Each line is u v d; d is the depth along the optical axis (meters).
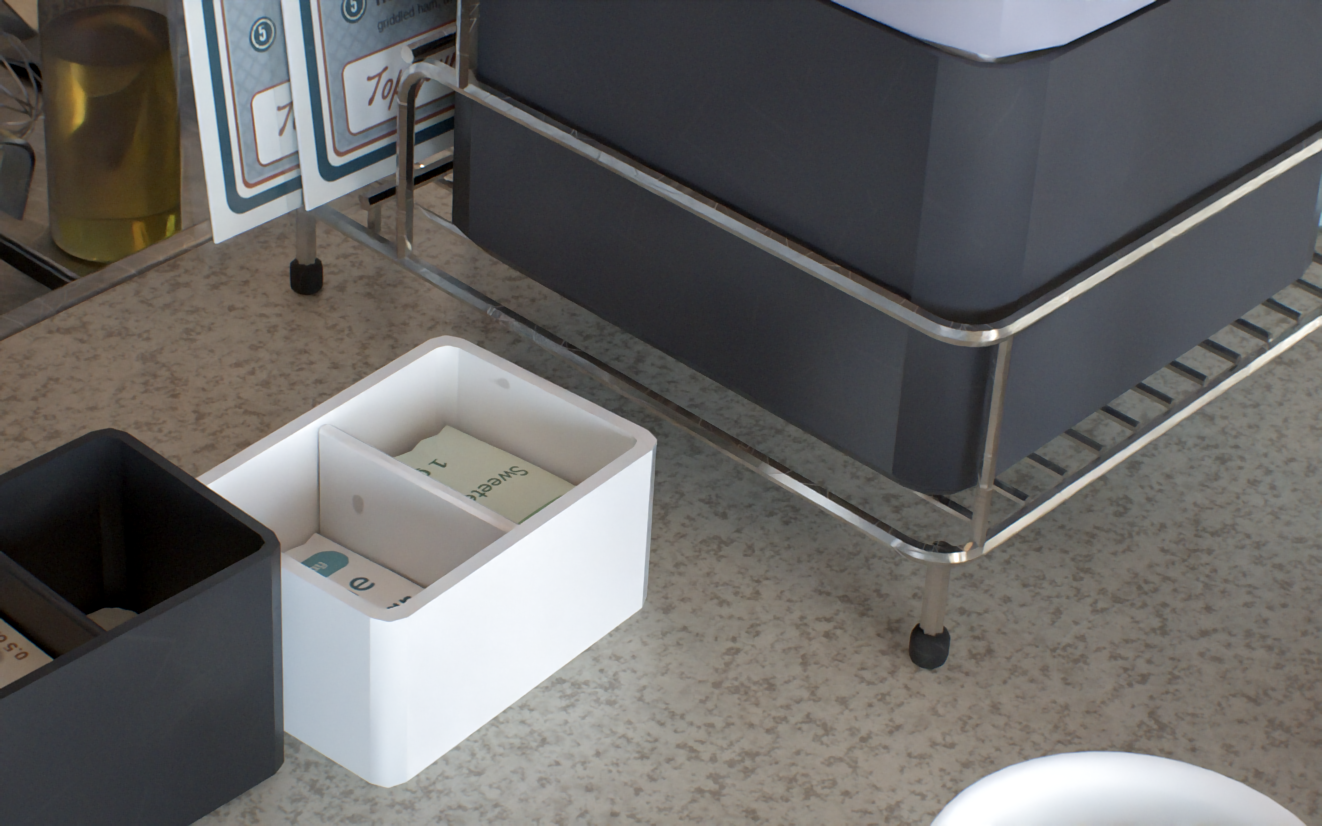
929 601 0.713
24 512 0.663
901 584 0.750
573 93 0.739
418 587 0.706
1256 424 0.823
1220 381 0.774
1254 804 0.541
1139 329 0.737
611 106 0.731
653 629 0.729
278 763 0.670
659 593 0.741
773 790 0.680
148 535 0.678
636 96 0.724
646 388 0.754
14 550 0.666
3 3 1.482
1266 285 0.784
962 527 0.773
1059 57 0.654
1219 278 0.760
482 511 0.685
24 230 1.295
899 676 0.719
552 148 0.752
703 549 0.758
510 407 0.736
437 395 0.746
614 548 0.709
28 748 0.604
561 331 0.842
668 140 0.721
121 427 0.789
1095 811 0.551
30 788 0.609
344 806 0.667
